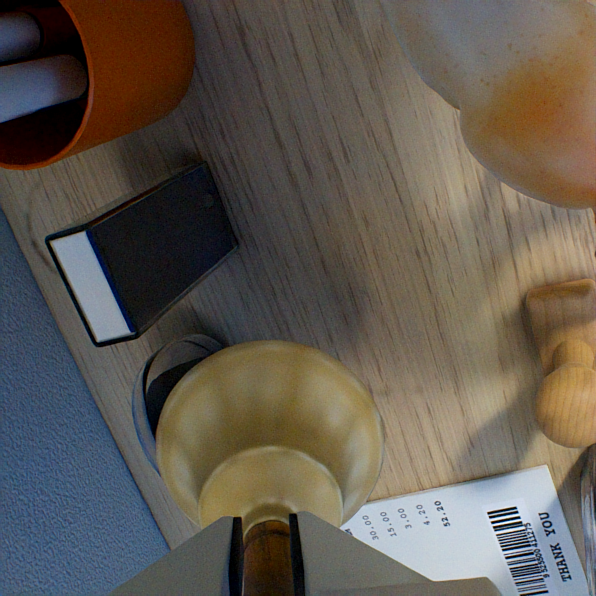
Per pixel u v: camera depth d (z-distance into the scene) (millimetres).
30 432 380
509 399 374
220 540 163
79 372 423
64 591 383
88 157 359
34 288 400
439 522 415
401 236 347
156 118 328
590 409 286
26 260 394
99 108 264
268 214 354
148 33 285
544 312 332
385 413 392
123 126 295
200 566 146
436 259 348
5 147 286
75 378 419
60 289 397
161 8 298
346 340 377
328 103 325
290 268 365
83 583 397
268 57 321
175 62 308
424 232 344
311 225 353
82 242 265
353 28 308
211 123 339
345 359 382
